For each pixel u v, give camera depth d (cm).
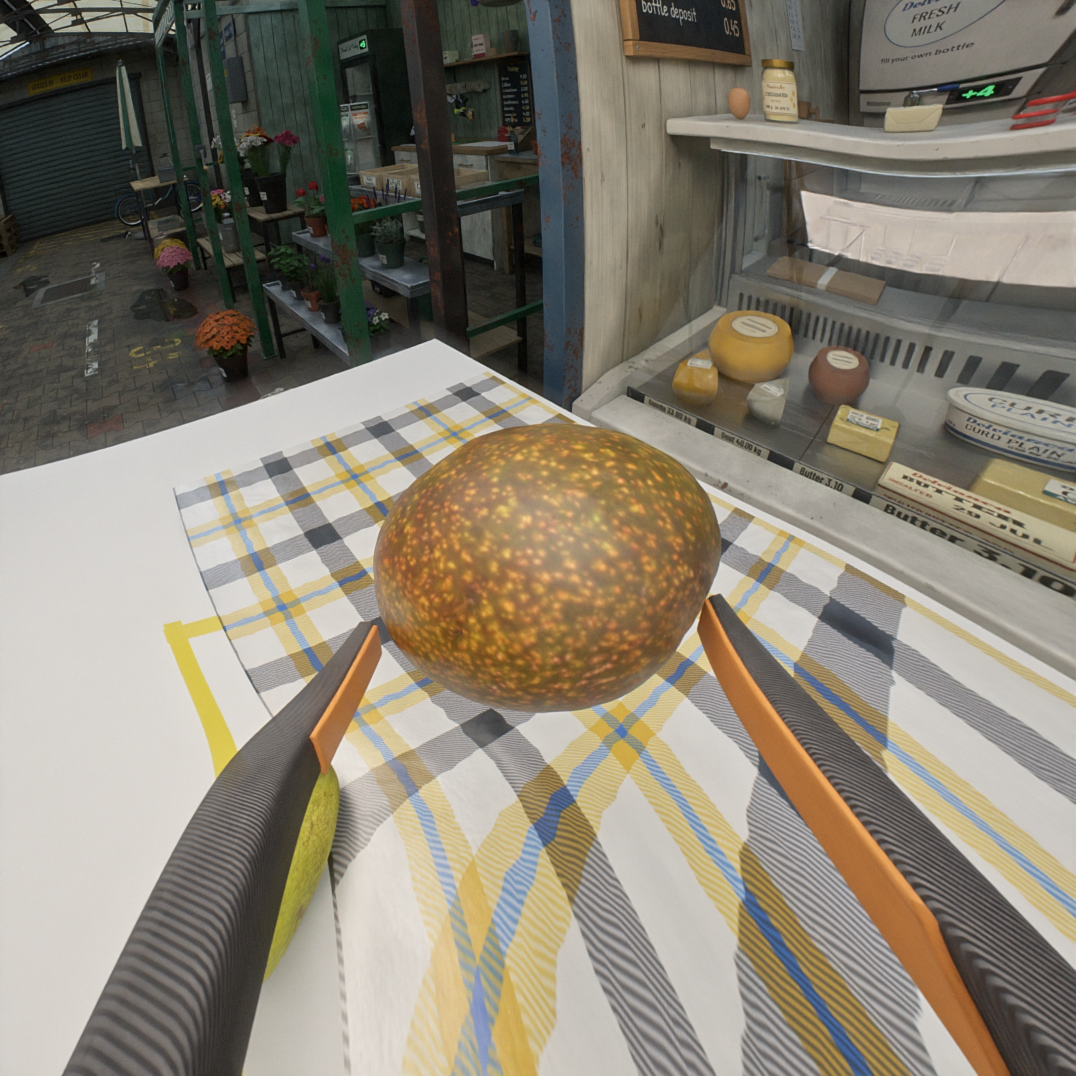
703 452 67.3
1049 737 24.3
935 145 44.4
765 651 6.6
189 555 47.6
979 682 25.4
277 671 33.7
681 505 8.4
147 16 655.6
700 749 22.5
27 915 21.6
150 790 23.5
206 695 30.5
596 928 18.8
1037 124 41.1
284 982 18.8
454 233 119.8
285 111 511.5
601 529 8.1
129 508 54.8
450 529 9.5
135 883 21.2
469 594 8.3
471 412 68.6
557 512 8.5
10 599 37.3
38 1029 19.8
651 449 10.0
